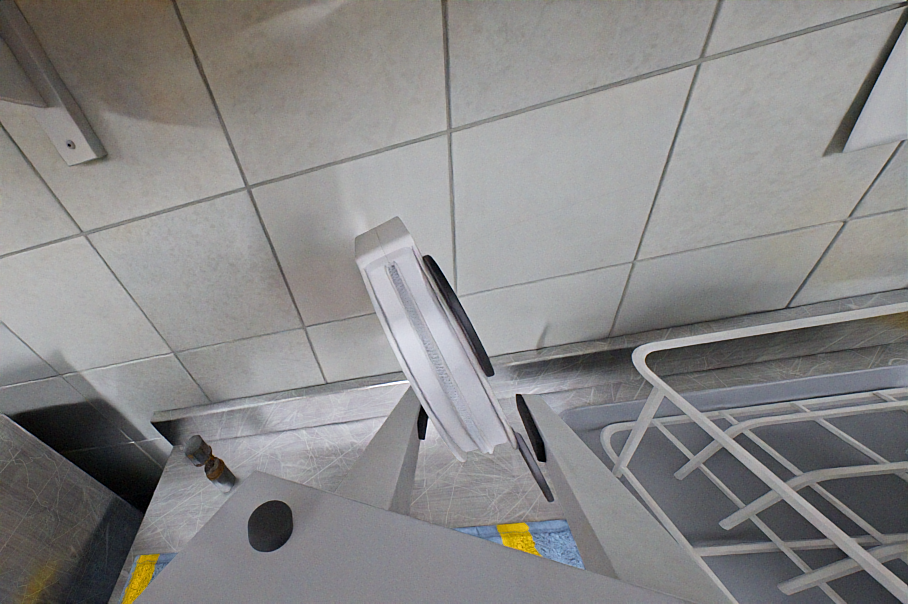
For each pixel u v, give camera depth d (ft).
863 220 0.730
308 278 0.844
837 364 0.874
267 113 0.625
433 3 0.529
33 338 0.987
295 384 1.092
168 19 0.545
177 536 0.959
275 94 0.606
